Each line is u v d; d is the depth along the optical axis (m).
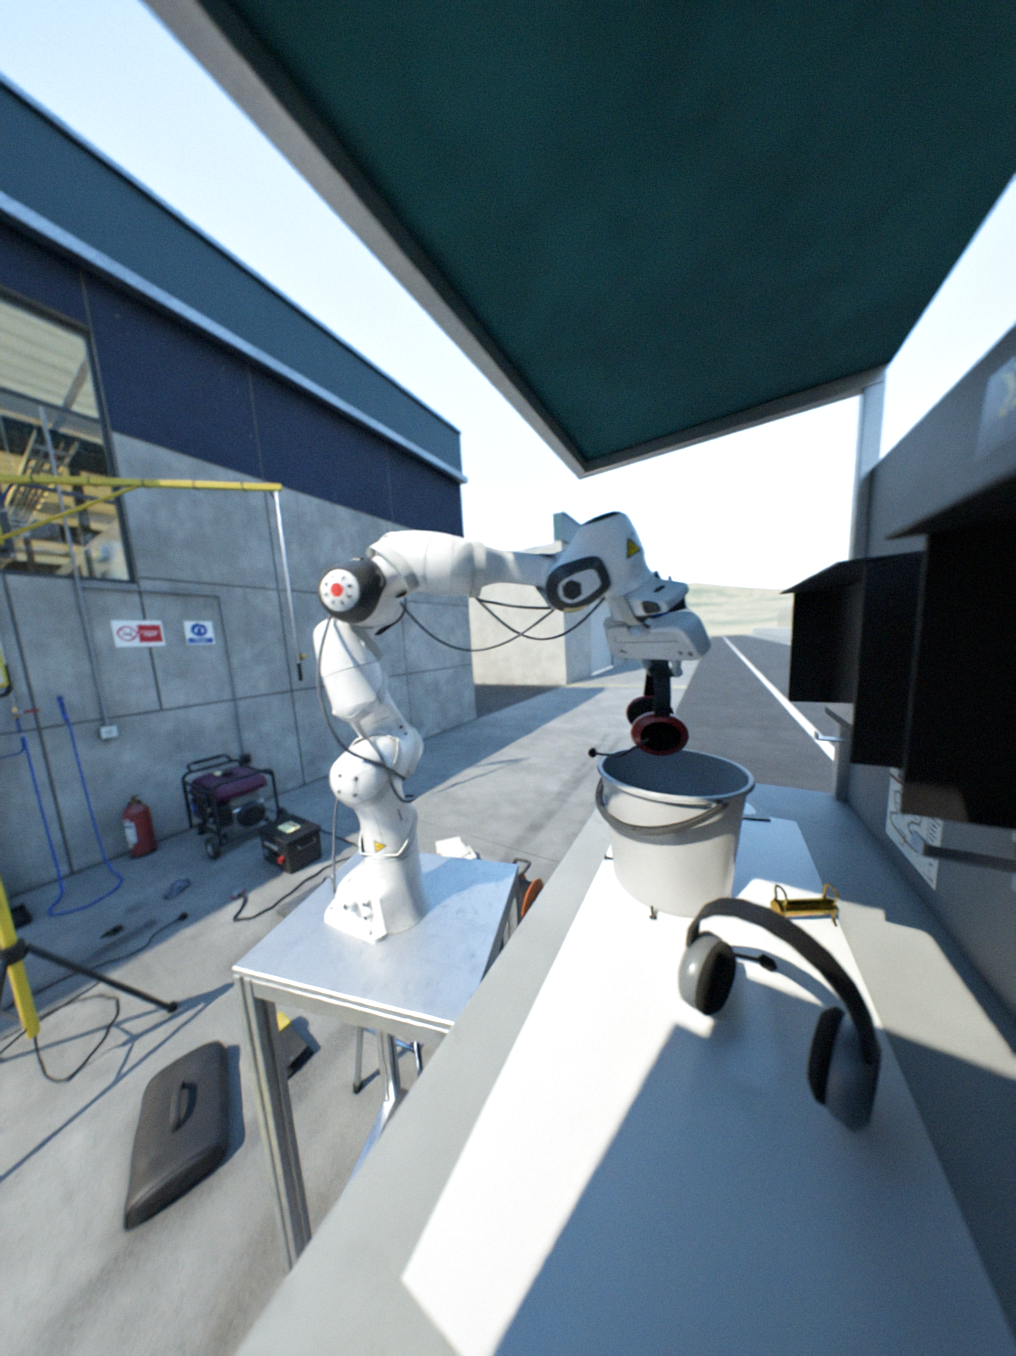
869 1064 0.339
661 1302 0.274
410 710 5.463
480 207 0.508
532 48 0.374
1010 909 0.457
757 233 0.563
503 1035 0.467
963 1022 0.451
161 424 2.958
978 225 0.571
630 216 0.530
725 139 0.453
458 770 4.242
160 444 2.955
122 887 2.407
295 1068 1.289
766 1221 0.308
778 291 0.664
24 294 2.365
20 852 2.395
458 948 0.655
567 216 0.525
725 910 0.419
